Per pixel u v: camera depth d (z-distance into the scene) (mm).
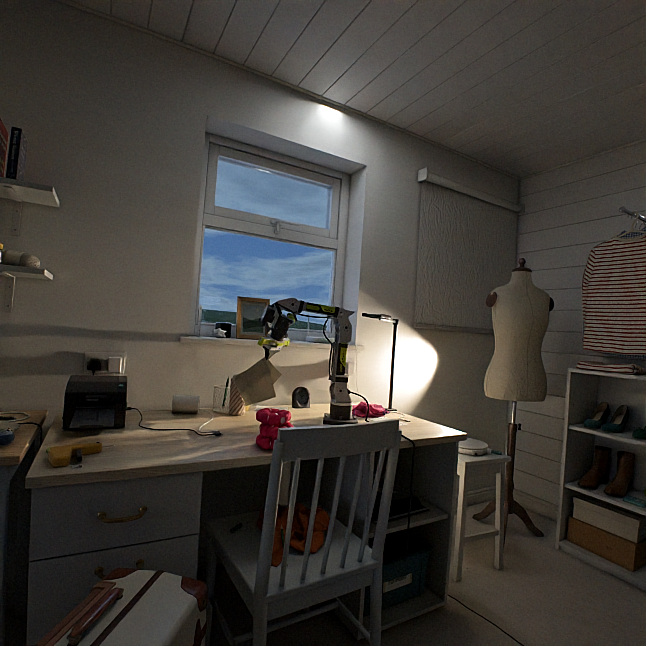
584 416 2175
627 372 1862
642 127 2034
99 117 1518
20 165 1278
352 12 1445
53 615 898
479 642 1394
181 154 1676
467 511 2512
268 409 1268
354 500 1055
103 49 1518
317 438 956
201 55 1709
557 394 2497
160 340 1646
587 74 1672
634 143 2186
